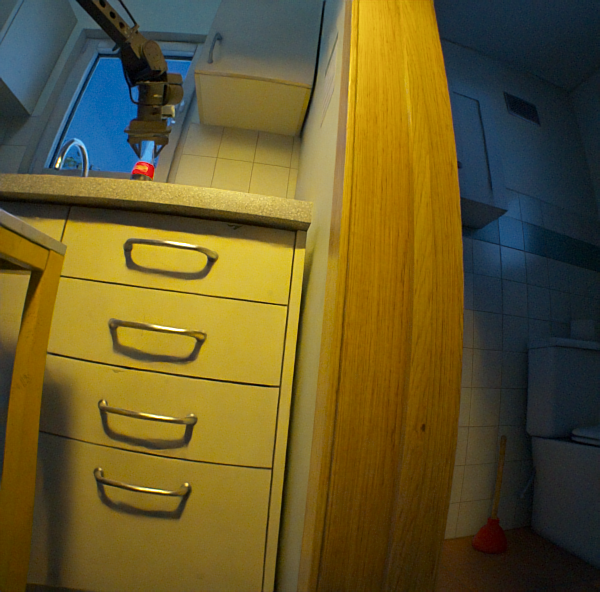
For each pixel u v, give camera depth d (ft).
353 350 1.342
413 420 1.289
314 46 3.707
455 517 3.917
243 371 2.017
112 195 1.943
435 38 1.793
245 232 2.172
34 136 3.980
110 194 1.942
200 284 2.068
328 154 2.209
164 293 2.023
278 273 2.158
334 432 1.290
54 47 4.033
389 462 1.283
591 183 5.509
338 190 1.572
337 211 1.541
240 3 3.698
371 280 1.407
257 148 4.398
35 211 1.963
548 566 2.944
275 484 1.922
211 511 1.829
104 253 2.001
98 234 2.015
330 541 1.188
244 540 1.824
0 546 1.091
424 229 1.448
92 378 1.857
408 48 1.673
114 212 2.057
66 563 1.603
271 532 1.859
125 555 1.680
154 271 2.036
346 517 1.216
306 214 2.118
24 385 1.231
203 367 1.983
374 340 1.363
